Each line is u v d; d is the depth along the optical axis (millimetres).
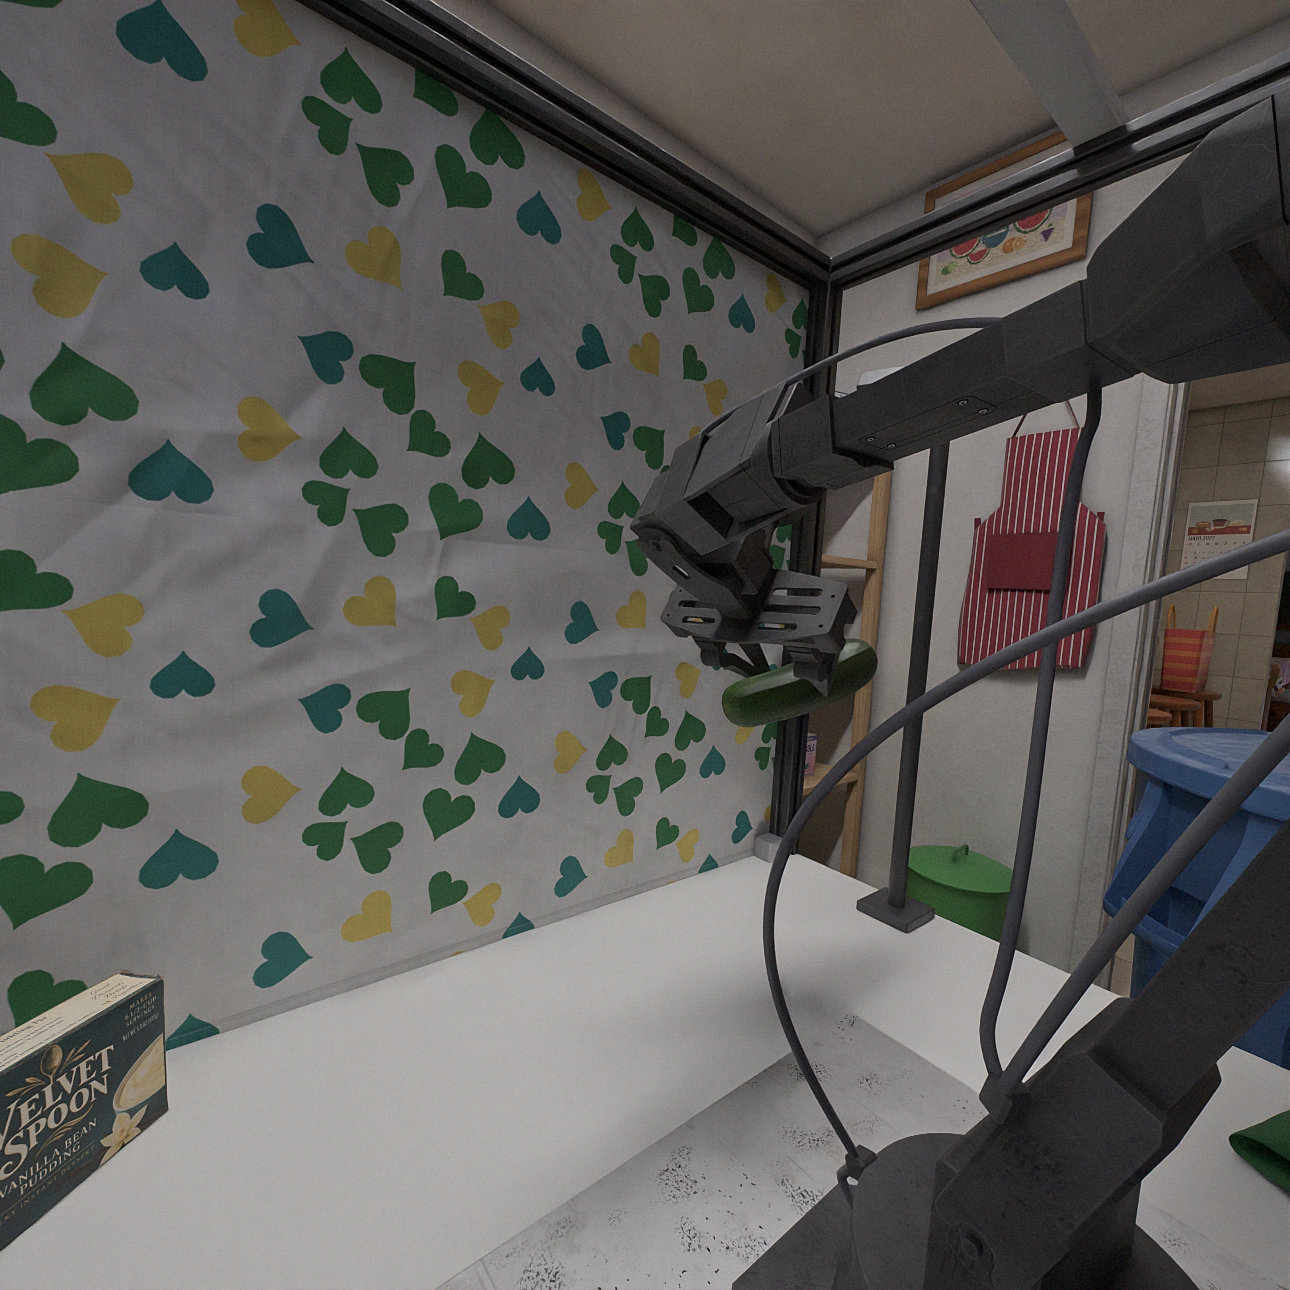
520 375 543
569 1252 302
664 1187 337
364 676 489
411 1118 390
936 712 1910
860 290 2072
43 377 360
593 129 529
